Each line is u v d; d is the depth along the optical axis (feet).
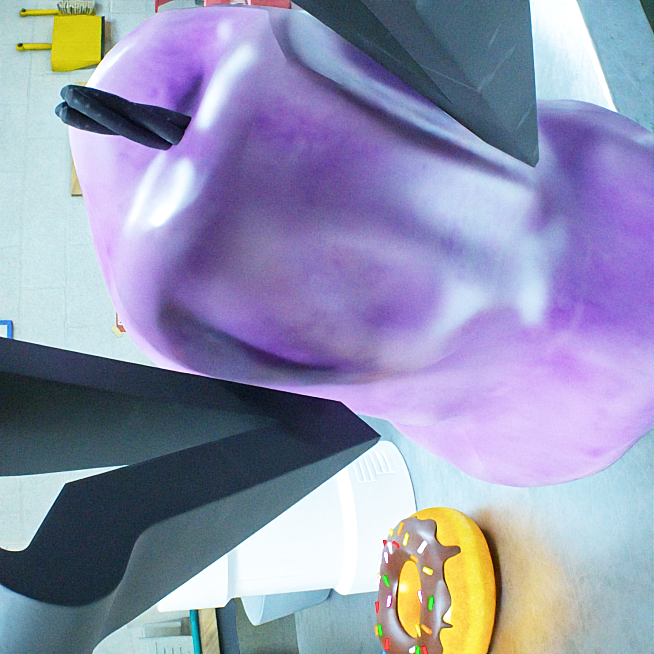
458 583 1.274
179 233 0.386
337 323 0.415
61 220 9.309
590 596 1.049
